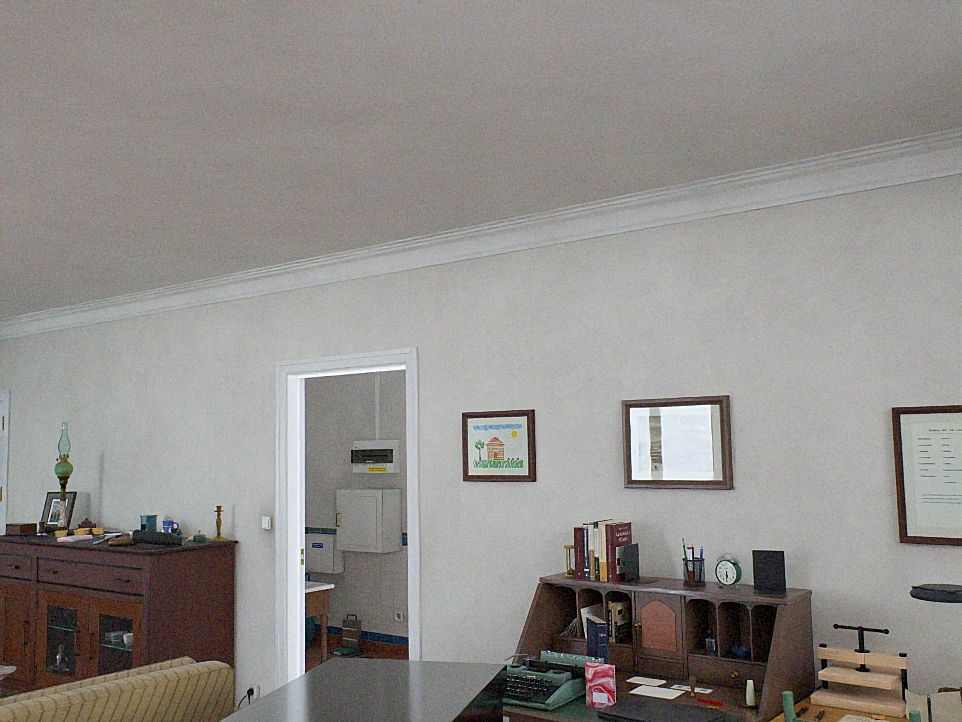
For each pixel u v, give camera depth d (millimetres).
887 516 3258
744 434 3587
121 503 6137
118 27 2221
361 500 7421
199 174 3409
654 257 3866
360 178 3495
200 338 5724
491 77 2559
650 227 3875
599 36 2315
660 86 2648
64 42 2298
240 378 5466
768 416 3535
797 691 3212
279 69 2480
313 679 2878
